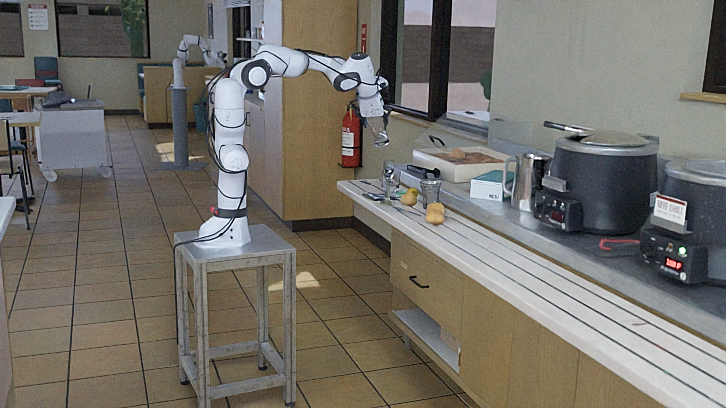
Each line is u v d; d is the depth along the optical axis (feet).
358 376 10.451
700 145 7.627
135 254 15.829
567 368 6.973
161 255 15.807
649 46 8.241
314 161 17.587
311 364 10.794
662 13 8.023
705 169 6.237
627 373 4.794
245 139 21.452
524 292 6.132
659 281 5.873
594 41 9.139
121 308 12.769
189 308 12.847
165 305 12.960
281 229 18.107
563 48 9.751
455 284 9.117
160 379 10.223
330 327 12.165
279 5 16.626
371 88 9.608
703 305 5.363
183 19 40.951
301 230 17.916
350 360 10.955
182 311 9.829
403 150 15.097
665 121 8.077
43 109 22.304
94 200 20.660
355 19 17.132
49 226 17.876
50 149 22.658
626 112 8.664
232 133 8.924
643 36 8.321
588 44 9.253
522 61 10.703
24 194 17.587
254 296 13.500
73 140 22.938
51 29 38.732
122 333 11.727
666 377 4.647
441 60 14.127
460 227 8.159
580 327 5.418
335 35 17.052
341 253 16.257
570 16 9.567
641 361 4.869
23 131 27.781
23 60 38.604
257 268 10.236
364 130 17.240
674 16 7.860
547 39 10.082
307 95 17.148
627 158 6.865
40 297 13.196
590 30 9.200
